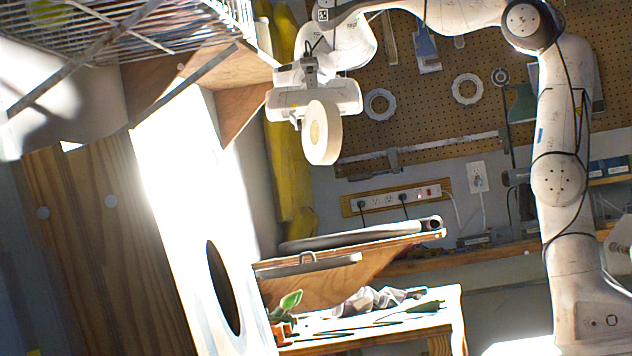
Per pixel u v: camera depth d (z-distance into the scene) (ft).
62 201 6.102
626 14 17.487
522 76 17.614
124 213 6.070
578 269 9.657
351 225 17.901
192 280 6.372
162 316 6.043
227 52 7.992
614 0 17.507
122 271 6.066
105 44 6.121
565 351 9.319
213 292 6.749
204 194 7.320
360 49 10.219
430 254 15.882
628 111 17.461
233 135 11.875
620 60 17.484
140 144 6.207
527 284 17.544
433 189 17.646
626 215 15.041
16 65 6.660
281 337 8.549
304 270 11.224
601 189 17.563
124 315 6.061
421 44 17.642
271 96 10.032
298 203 14.504
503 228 16.669
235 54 9.818
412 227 12.648
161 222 6.126
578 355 9.223
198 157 7.486
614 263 15.041
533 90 17.461
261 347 7.537
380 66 17.814
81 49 7.895
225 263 7.286
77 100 7.623
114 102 8.439
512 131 17.614
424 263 15.697
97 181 6.086
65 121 7.318
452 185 17.769
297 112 9.963
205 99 11.522
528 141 17.590
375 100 17.813
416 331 8.143
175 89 8.021
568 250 9.668
